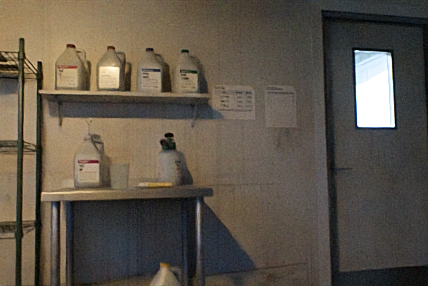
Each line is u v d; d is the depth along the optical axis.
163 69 2.504
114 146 2.408
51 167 2.322
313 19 2.750
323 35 2.752
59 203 1.788
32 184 2.294
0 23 2.315
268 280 2.560
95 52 2.421
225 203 2.533
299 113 2.685
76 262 2.317
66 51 2.237
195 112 2.423
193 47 2.556
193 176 2.500
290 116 2.667
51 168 2.322
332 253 2.658
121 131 2.423
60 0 2.397
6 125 2.285
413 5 2.941
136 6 2.494
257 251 2.557
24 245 2.263
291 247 2.608
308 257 2.629
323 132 2.708
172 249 2.441
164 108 2.489
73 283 2.244
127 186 2.303
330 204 2.678
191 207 2.484
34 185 2.296
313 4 2.757
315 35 2.745
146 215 2.421
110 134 2.407
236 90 2.597
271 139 2.629
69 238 2.235
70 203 2.250
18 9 2.342
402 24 2.983
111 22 2.454
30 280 2.258
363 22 2.926
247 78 2.621
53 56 2.367
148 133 2.457
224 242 2.514
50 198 1.741
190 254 2.463
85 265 2.327
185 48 2.544
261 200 2.586
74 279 2.308
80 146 2.174
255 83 2.631
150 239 2.417
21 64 1.899
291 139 2.660
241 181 2.565
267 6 2.687
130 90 2.451
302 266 2.616
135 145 2.435
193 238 2.474
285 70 2.684
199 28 2.573
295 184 2.644
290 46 2.704
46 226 2.295
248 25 2.648
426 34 3.022
